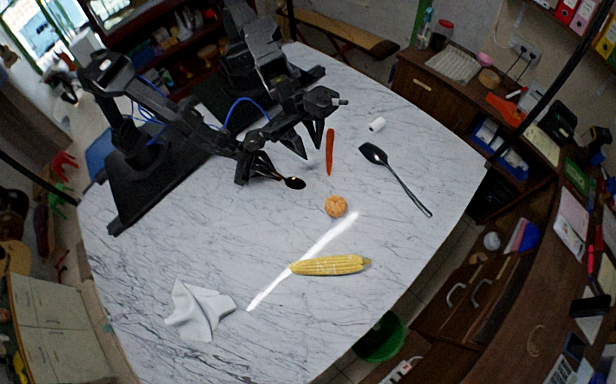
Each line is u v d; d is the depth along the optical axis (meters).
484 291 0.660
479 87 0.841
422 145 0.697
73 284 1.253
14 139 1.341
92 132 2.062
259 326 0.498
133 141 0.626
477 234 1.256
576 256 0.451
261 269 0.565
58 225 1.522
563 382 0.255
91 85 0.330
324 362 0.448
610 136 0.409
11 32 1.352
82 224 0.660
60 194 0.611
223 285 0.550
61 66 2.041
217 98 0.807
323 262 0.520
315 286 0.536
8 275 0.591
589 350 0.274
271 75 0.826
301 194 0.653
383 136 0.723
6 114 1.130
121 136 0.562
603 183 0.538
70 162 1.721
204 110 0.850
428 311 0.964
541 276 0.466
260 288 0.543
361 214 0.612
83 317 1.048
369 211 0.614
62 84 2.132
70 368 0.637
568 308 0.388
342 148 0.713
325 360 0.450
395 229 0.584
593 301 0.294
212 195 0.673
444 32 1.062
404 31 1.274
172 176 0.663
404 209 0.607
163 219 0.648
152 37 1.462
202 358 0.460
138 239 0.622
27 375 0.331
